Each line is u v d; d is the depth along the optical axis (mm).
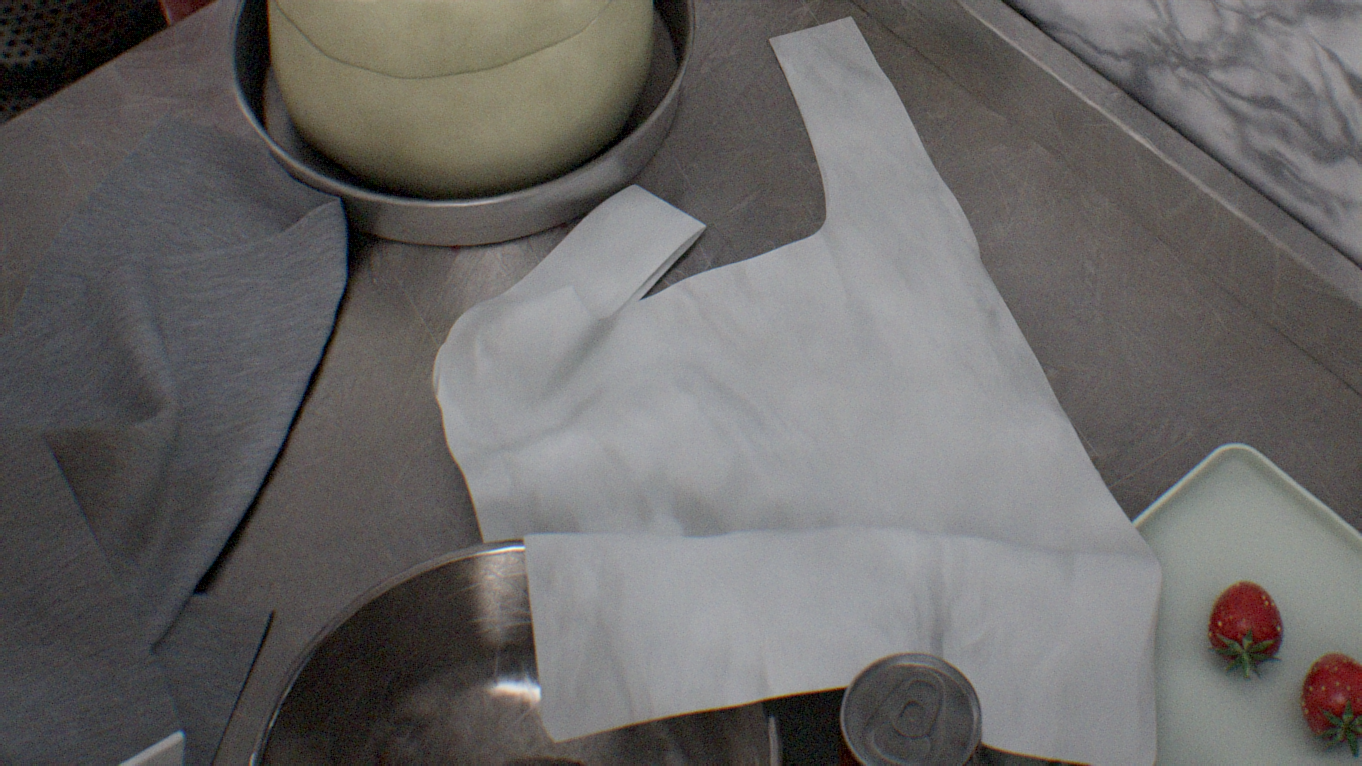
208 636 1120
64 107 1322
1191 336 1244
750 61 1355
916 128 1327
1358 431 1210
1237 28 1189
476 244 1267
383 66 1201
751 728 1033
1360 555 1158
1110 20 1262
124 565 1132
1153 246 1280
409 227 1254
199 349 1221
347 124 1233
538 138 1243
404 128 1224
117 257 1251
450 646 1081
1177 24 1222
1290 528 1170
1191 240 1262
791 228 1282
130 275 1230
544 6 1203
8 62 1593
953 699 984
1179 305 1256
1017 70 1298
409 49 1194
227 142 1305
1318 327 1219
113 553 1128
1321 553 1162
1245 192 1228
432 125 1221
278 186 1286
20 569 1123
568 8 1214
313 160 1302
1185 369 1231
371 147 1241
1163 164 1245
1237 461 1190
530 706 1095
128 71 1340
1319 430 1209
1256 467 1186
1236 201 1224
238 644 1118
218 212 1277
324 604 1135
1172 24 1225
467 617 1077
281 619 1130
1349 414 1216
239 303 1239
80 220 1272
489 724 1091
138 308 1212
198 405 1199
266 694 1105
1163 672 1120
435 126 1222
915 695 985
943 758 968
